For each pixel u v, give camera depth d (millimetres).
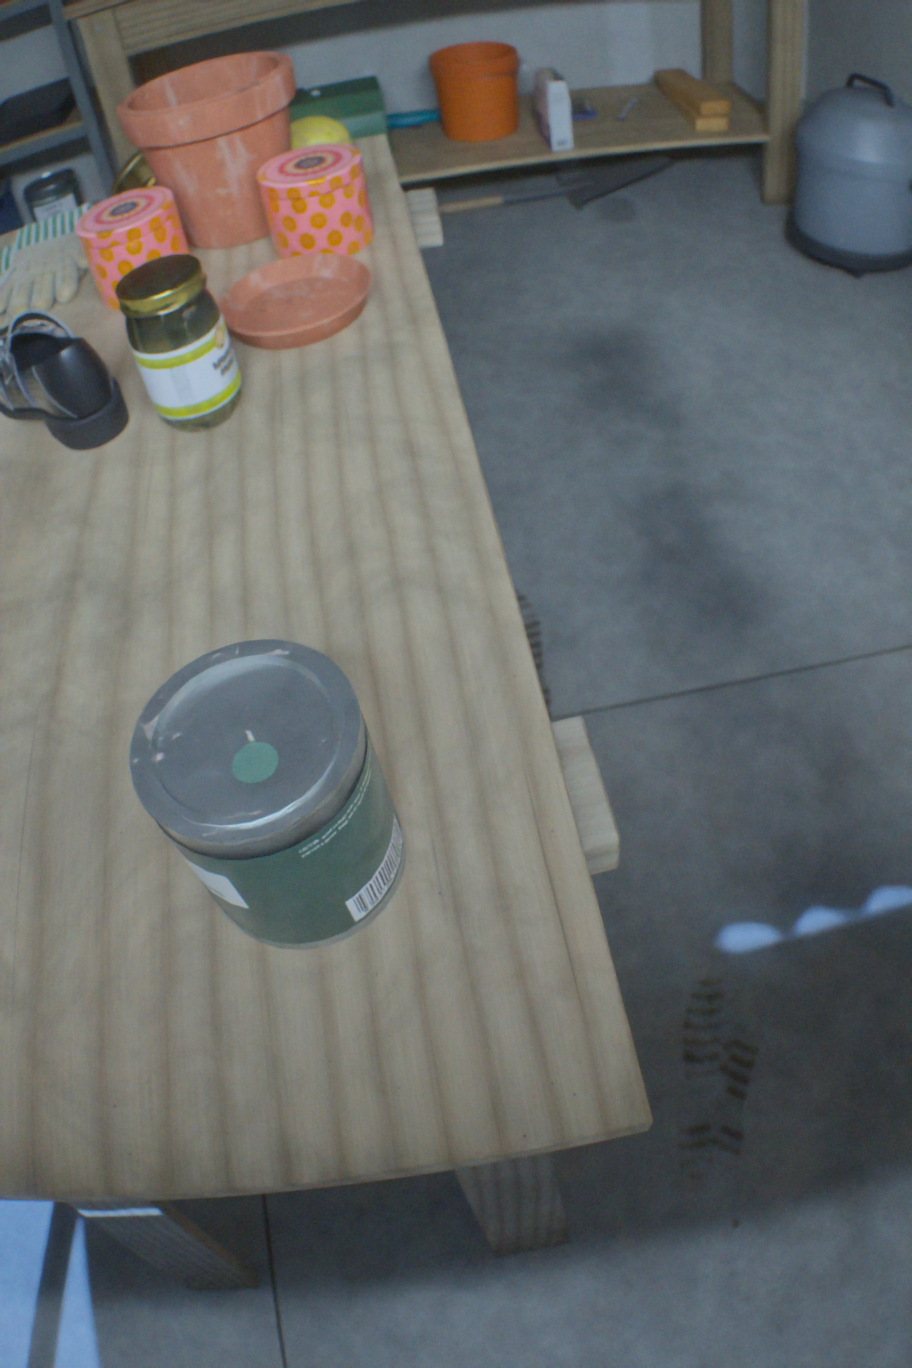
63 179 2432
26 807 558
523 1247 961
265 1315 943
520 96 2586
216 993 472
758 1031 1115
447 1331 920
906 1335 828
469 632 606
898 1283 875
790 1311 881
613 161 2569
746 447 1791
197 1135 423
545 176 2660
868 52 2209
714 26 2430
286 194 879
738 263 2236
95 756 577
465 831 518
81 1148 420
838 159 1909
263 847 398
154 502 726
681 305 2129
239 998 469
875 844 1253
